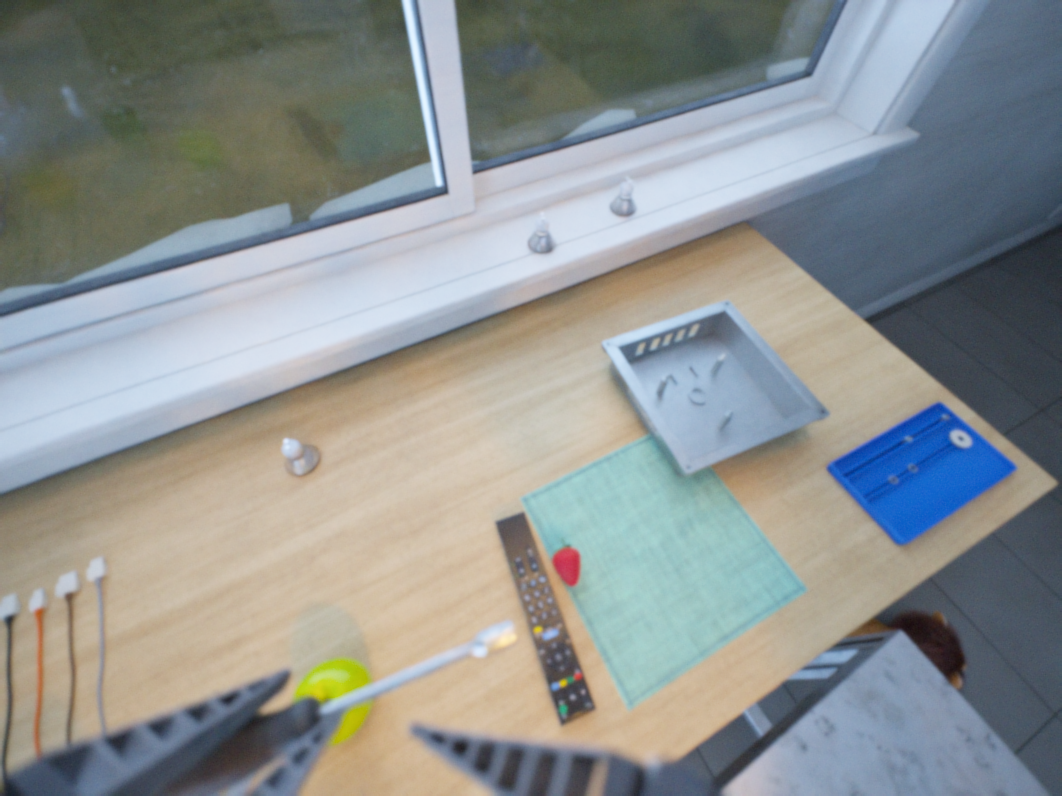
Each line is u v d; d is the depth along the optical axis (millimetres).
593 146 837
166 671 531
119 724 504
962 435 705
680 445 631
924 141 1105
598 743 504
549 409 729
